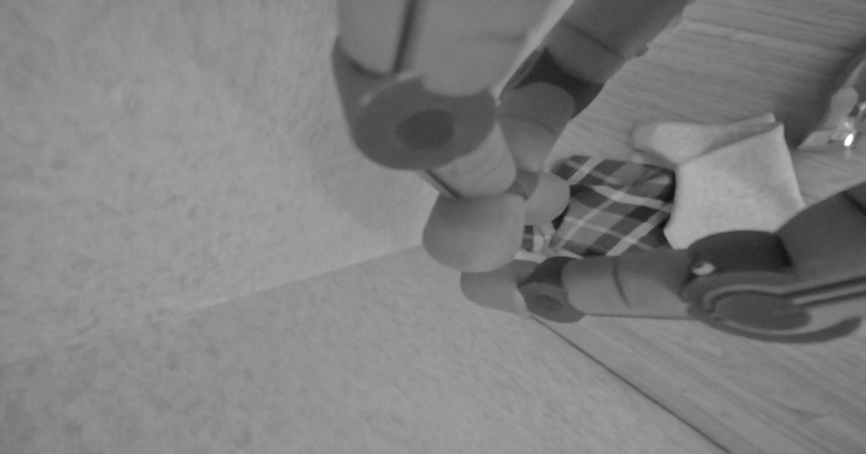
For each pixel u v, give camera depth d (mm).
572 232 309
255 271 232
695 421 303
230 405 174
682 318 50
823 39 207
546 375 307
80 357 166
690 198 243
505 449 217
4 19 76
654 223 272
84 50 89
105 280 152
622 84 275
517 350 325
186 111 118
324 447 174
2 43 78
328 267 312
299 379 203
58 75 89
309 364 216
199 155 135
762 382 266
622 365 330
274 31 117
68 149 103
